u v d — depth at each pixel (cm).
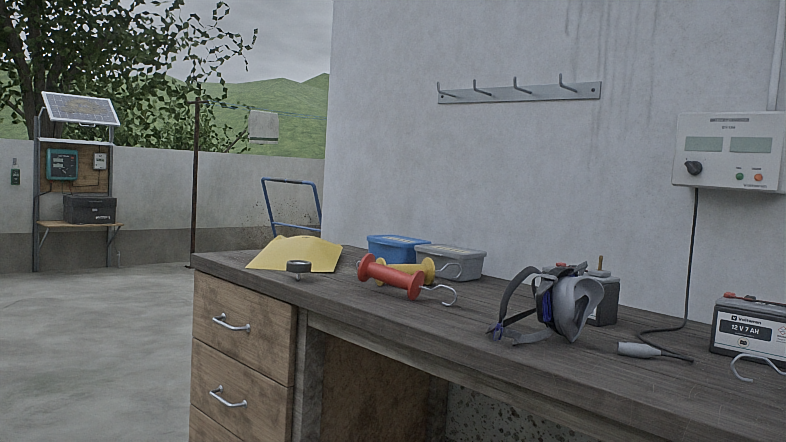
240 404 156.3
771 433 74.0
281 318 144.5
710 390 88.0
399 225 196.9
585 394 87.7
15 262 530.3
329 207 222.9
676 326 125.6
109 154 570.2
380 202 203.2
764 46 121.6
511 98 164.4
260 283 149.5
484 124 171.7
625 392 84.9
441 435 180.6
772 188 113.2
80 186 555.5
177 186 622.8
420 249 165.0
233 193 667.4
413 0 190.5
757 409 81.7
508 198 166.4
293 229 727.4
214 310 168.1
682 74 133.0
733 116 117.6
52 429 247.4
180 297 482.3
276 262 162.5
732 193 126.3
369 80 205.9
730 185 118.3
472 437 177.1
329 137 222.0
